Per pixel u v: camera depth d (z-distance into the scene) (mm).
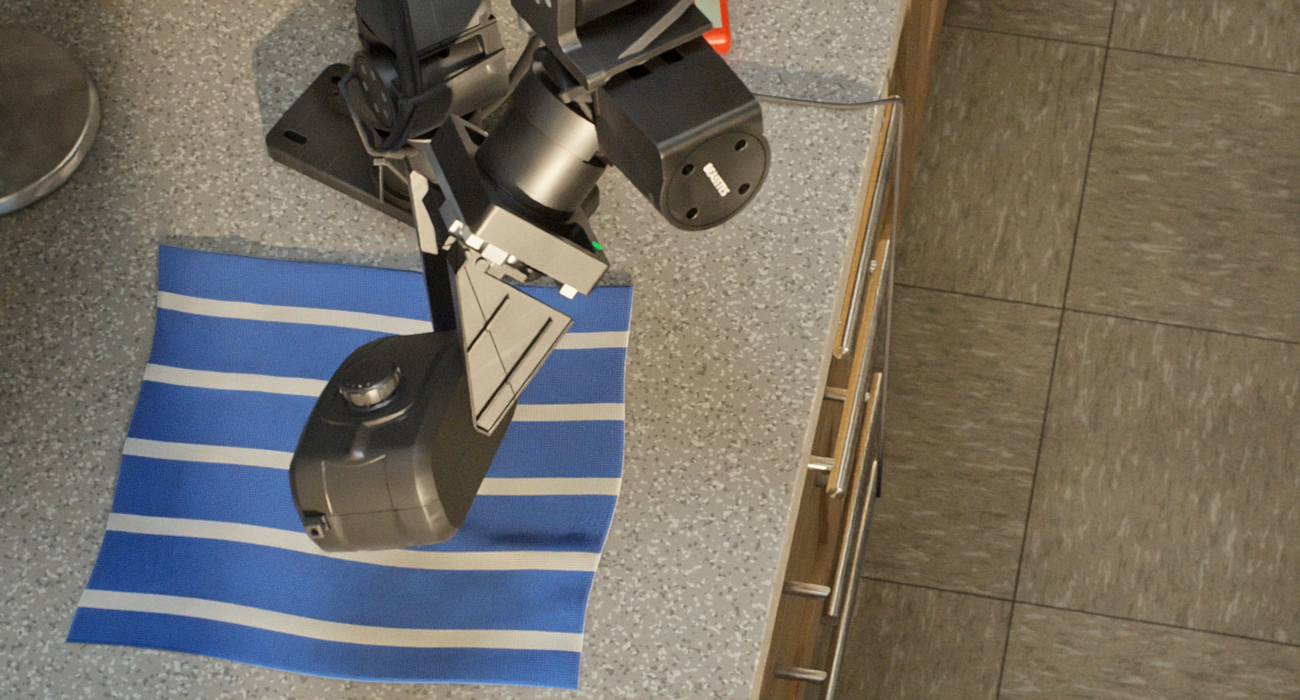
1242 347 3240
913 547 3119
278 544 2027
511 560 2018
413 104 2037
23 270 2144
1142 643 3060
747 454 2060
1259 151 3372
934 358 3237
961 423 3195
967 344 3245
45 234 2159
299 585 2011
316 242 2153
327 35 2249
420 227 1893
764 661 2015
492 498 2043
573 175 1819
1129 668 3045
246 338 2111
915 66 3020
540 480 2050
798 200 2168
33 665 1984
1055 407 3204
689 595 2005
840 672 2566
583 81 1754
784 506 2039
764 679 2497
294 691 1972
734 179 1773
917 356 3238
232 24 2255
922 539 3124
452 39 2040
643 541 2026
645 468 2055
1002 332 3253
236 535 2031
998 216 3330
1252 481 3155
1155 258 3299
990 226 3323
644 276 2136
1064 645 3059
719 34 2224
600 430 2069
